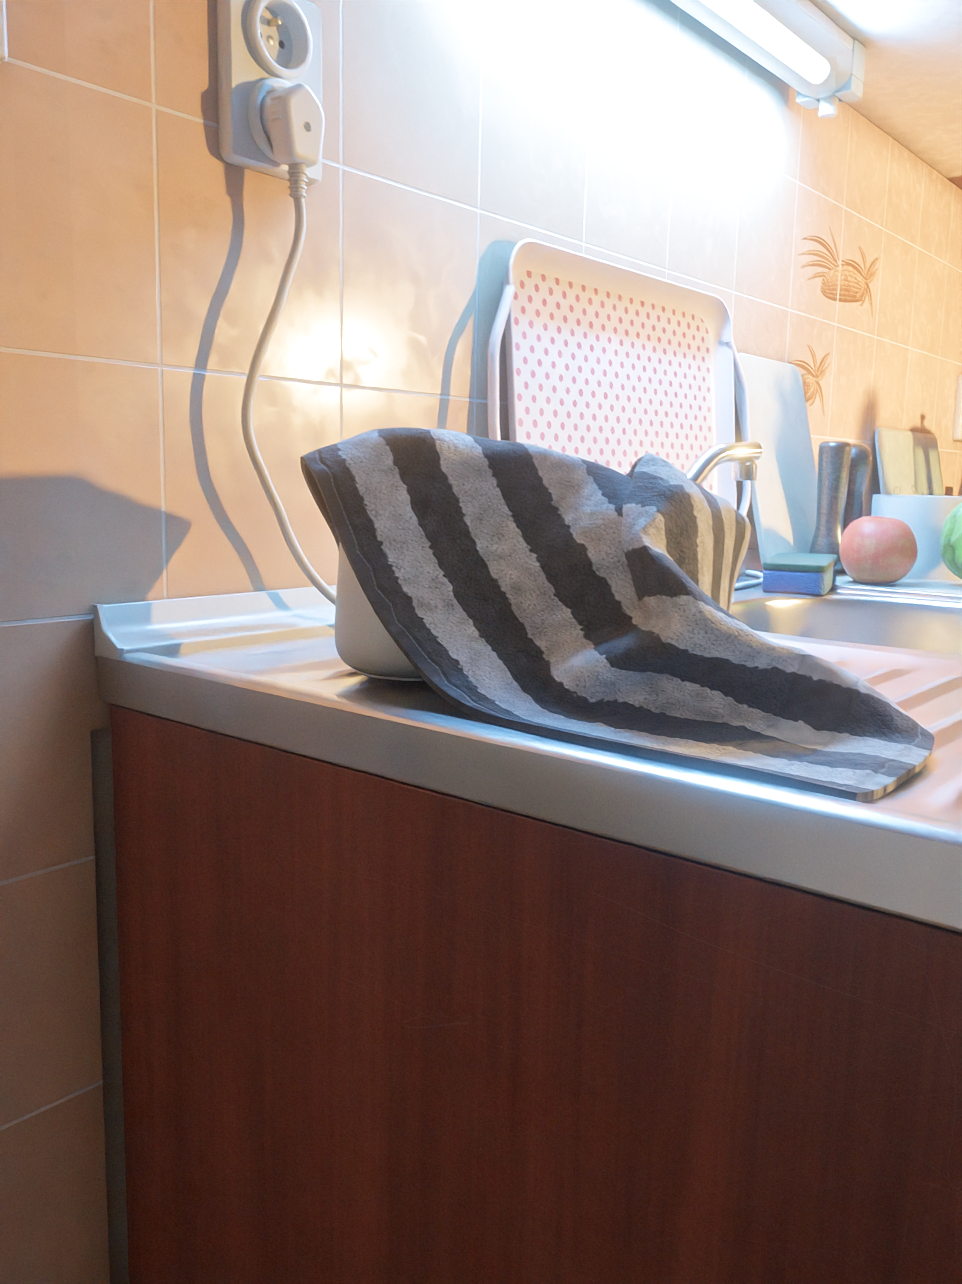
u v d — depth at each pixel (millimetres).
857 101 1403
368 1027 530
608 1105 440
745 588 1160
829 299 1440
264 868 569
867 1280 375
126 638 652
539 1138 466
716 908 398
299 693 540
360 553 549
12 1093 647
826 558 1142
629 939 424
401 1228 530
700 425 1178
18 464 605
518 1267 482
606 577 540
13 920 635
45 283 605
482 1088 484
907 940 354
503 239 907
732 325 1238
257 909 577
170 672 605
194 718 595
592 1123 446
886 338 1618
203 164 675
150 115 643
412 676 588
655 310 1097
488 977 475
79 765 657
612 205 1025
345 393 790
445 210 849
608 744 439
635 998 426
